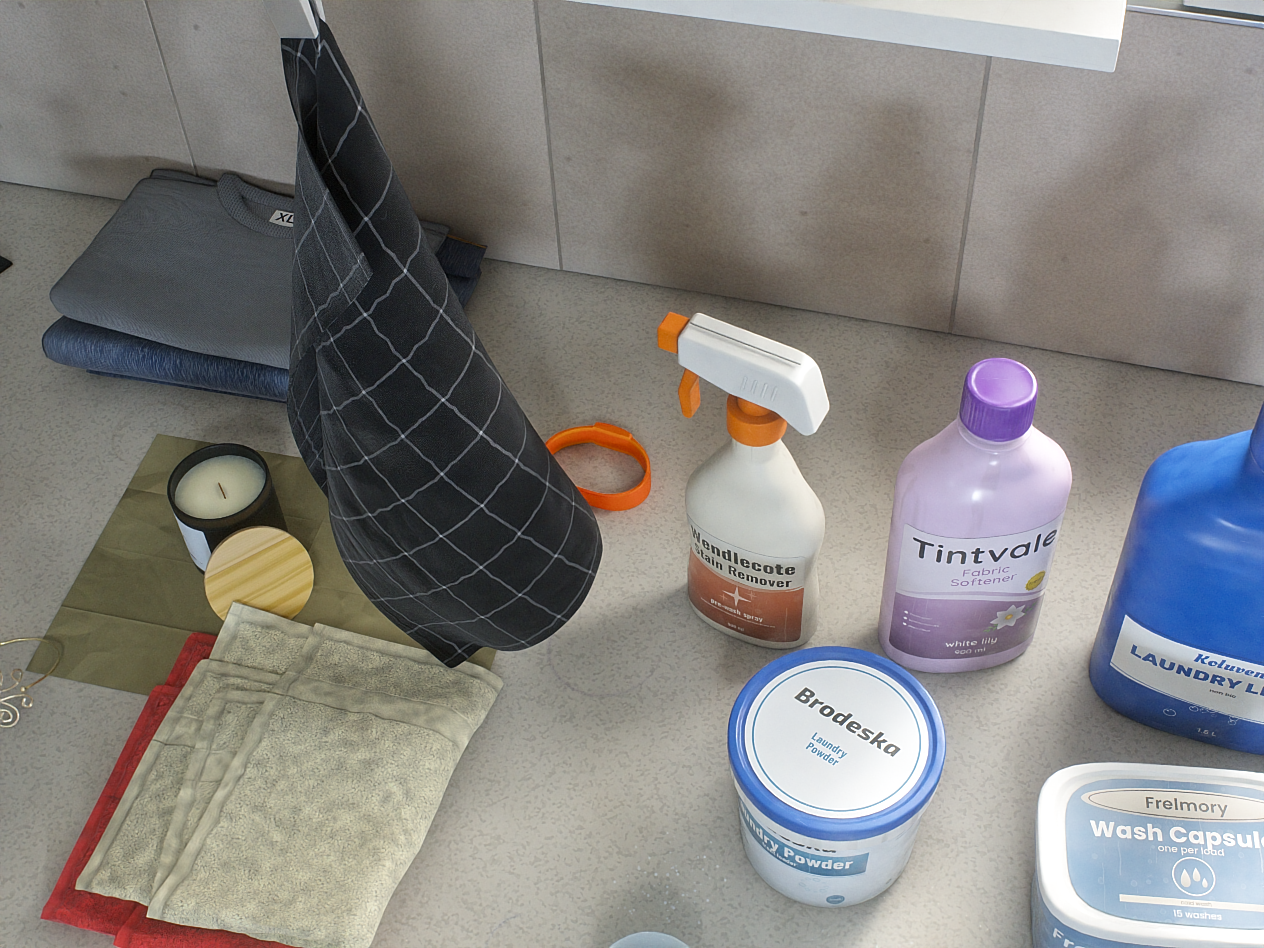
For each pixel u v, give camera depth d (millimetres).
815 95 1114
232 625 1073
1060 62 763
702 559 1037
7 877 985
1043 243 1155
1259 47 997
